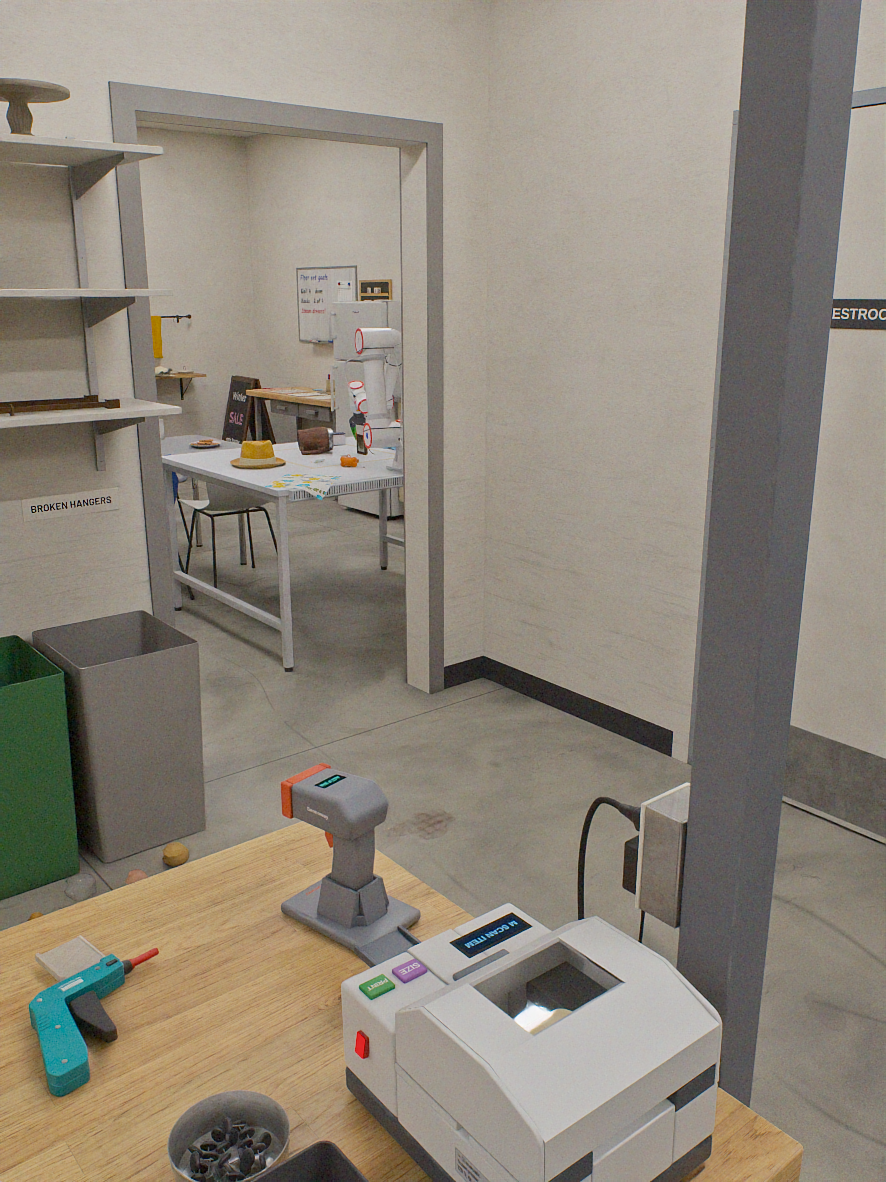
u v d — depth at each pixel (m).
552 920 2.701
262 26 3.174
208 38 3.076
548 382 3.802
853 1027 2.299
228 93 3.152
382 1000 0.869
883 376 2.800
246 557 6.275
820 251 0.766
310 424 9.283
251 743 3.775
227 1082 0.939
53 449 3.052
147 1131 0.883
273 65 3.224
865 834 3.098
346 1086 0.934
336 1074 0.949
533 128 3.634
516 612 4.178
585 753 3.686
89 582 3.213
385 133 3.521
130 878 2.824
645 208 3.318
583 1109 0.720
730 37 2.972
